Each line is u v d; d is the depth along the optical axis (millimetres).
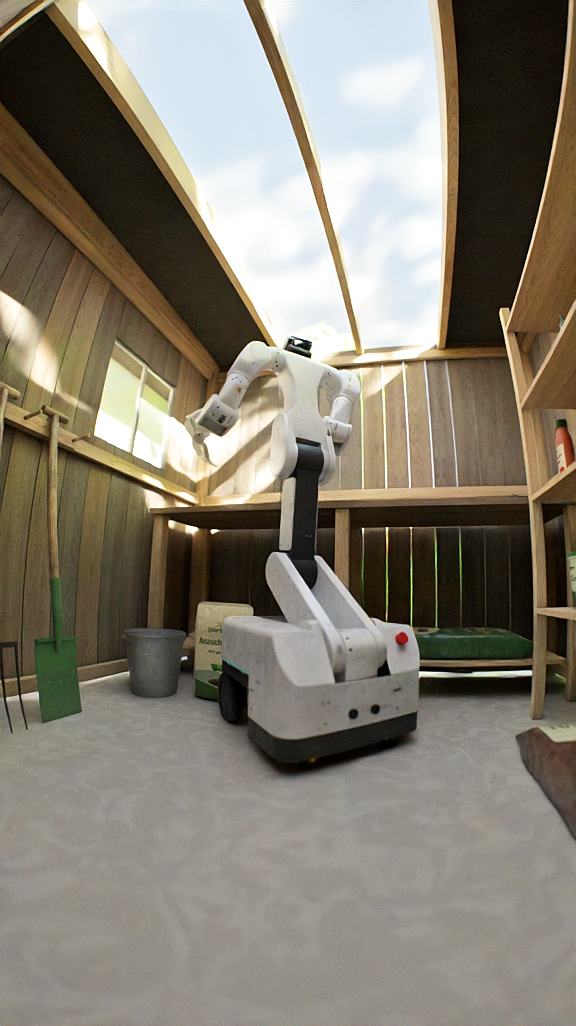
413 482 2249
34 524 1298
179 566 2330
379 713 1029
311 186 1218
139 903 377
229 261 1651
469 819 638
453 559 2116
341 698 972
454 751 1005
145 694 1459
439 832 606
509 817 619
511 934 304
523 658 1513
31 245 1110
